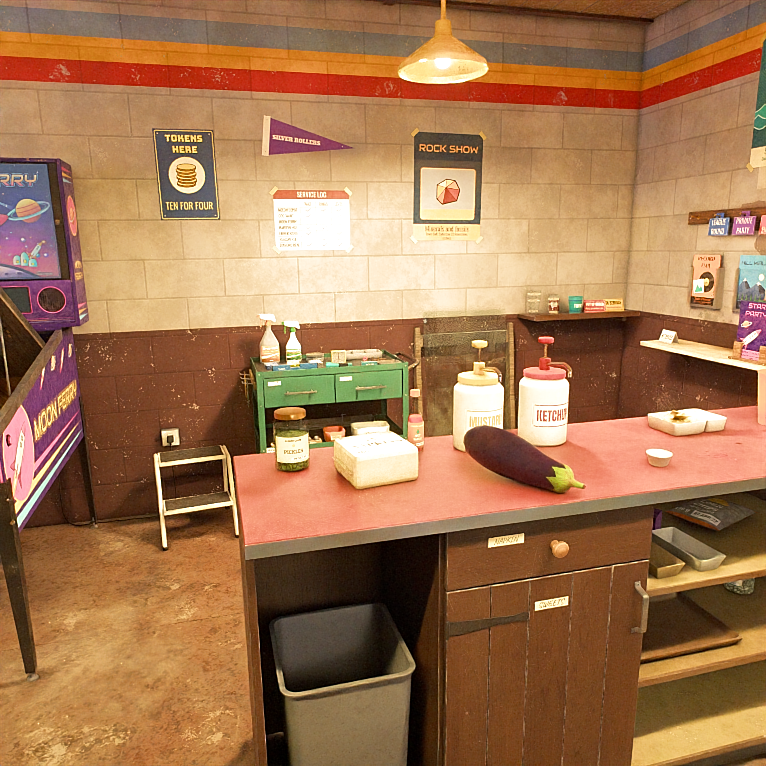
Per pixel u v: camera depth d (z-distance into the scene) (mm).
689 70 3439
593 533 1433
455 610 1380
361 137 3453
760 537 1829
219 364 3511
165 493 3584
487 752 1488
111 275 3270
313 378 3144
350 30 3323
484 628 1410
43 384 2587
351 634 1711
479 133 3619
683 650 1697
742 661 1700
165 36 3106
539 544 1401
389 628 1628
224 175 3311
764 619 1873
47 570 2967
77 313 2964
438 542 1360
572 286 3984
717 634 1800
